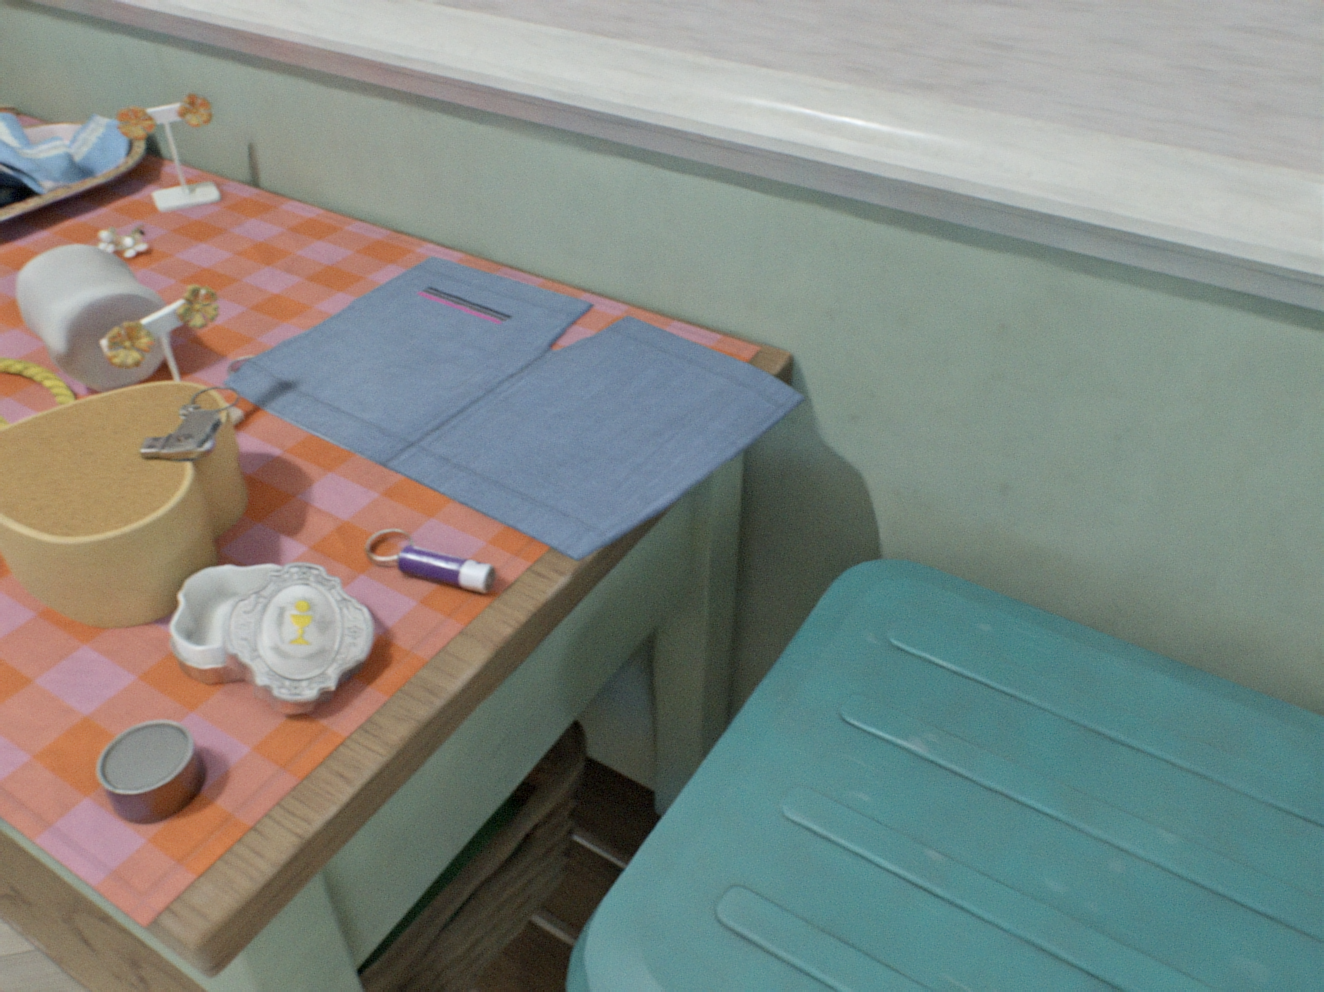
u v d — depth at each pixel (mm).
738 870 502
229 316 757
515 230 808
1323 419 566
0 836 985
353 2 763
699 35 640
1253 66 498
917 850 507
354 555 561
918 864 501
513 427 647
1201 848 508
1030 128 561
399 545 567
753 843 514
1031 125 561
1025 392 651
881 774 545
